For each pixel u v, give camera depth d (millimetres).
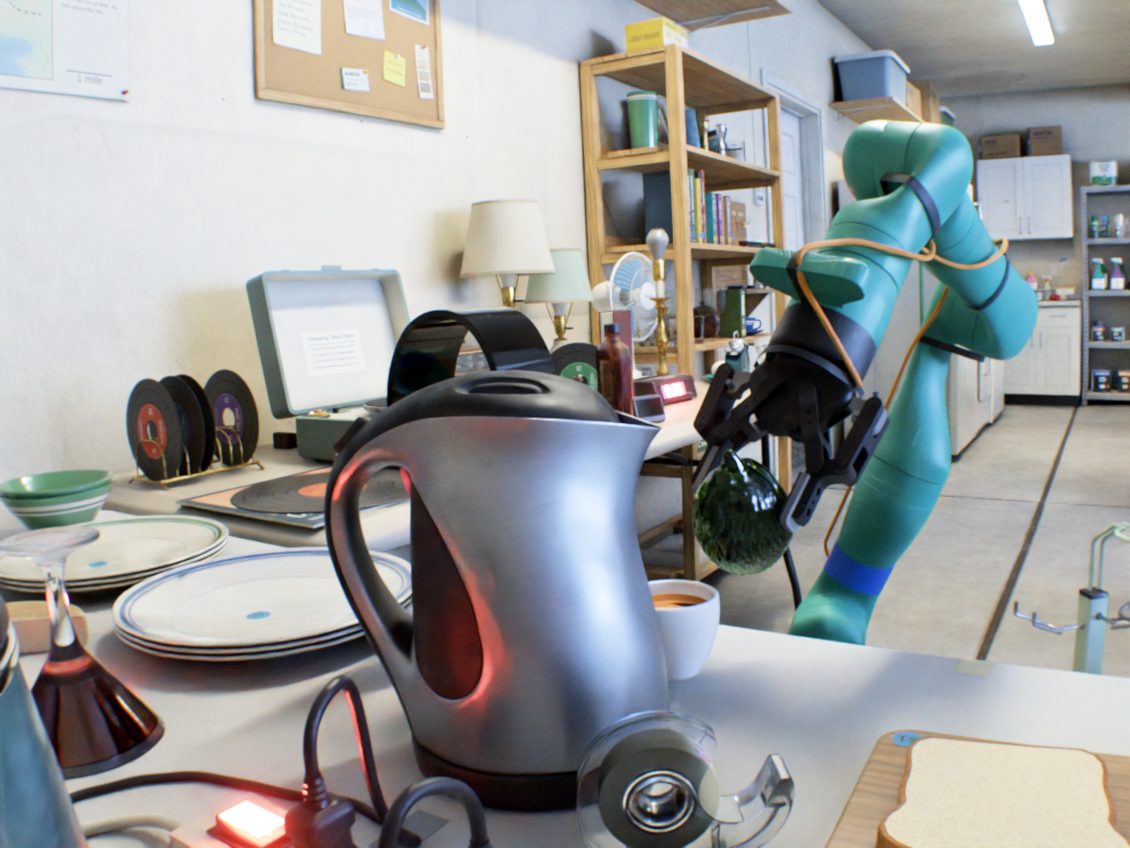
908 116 5502
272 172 1907
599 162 2920
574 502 458
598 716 452
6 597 824
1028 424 6230
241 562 846
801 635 1009
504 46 2580
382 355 1870
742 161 3164
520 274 2473
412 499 481
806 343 624
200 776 481
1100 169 6817
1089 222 7213
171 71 1674
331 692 351
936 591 2884
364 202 2145
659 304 2435
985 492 4234
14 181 1422
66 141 1499
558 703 446
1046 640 2388
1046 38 5473
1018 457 5046
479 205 2270
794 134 5026
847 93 5237
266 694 606
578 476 460
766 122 4306
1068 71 6553
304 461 1595
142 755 512
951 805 376
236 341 1850
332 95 2026
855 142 699
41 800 125
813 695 572
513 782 447
